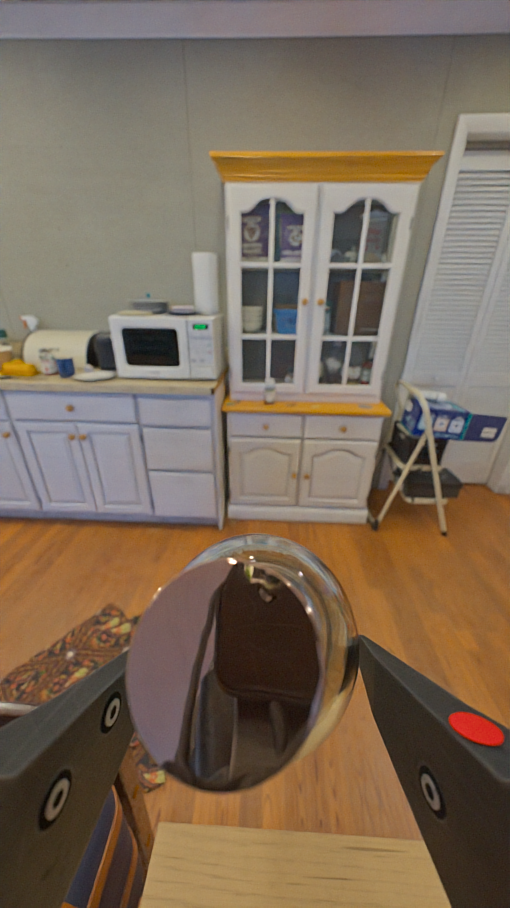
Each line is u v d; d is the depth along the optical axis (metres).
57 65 1.558
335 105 1.575
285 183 1.469
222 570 0.056
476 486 2.558
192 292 1.962
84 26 1.482
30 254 1.912
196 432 1.711
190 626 0.053
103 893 0.294
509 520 2.170
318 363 1.793
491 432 1.763
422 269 1.859
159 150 1.677
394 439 2.052
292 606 0.053
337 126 1.608
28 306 2.039
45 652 1.322
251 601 0.054
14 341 2.138
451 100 1.552
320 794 0.964
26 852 0.057
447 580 1.699
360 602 1.568
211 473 1.843
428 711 0.072
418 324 1.972
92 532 2.001
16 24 1.487
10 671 1.263
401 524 2.114
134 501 1.929
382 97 1.557
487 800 0.057
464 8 1.395
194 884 0.254
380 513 2.219
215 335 1.607
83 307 2.027
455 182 1.675
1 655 1.318
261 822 0.912
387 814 0.930
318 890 0.252
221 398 1.853
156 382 1.635
